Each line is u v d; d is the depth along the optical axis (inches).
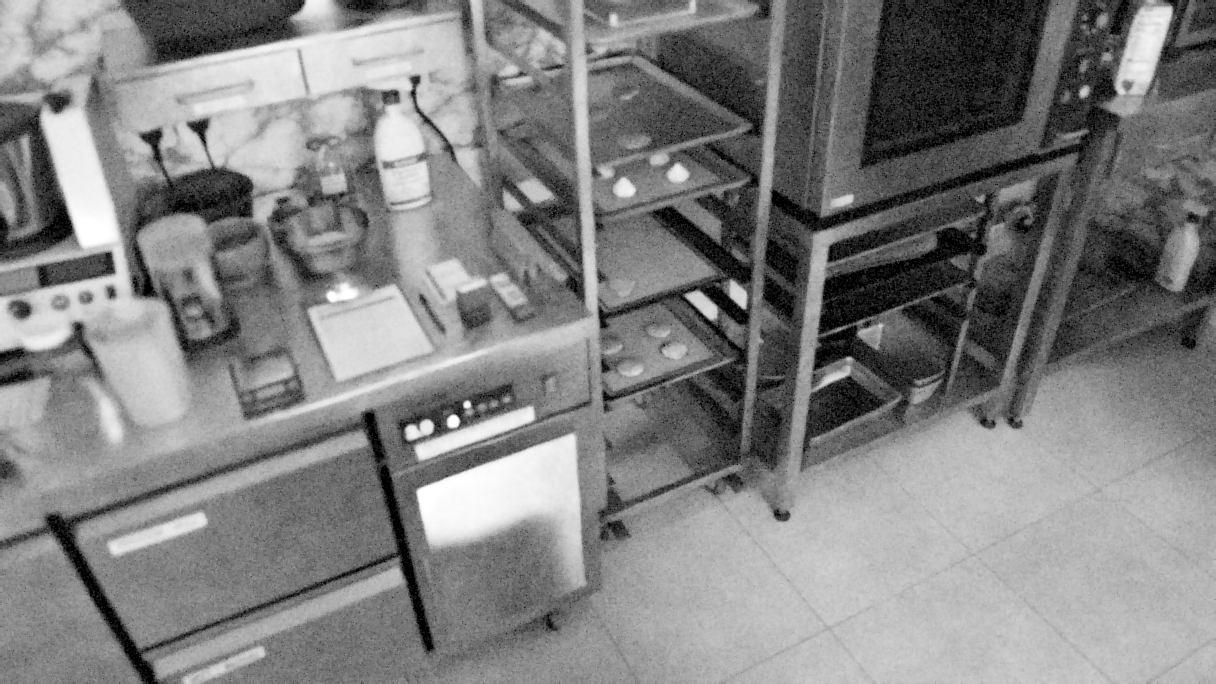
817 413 88.87
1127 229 109.95
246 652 58.55
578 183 59.31
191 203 69.82
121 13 60.41
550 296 58.46
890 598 78.02
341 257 60.21
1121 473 88.87
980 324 96.60
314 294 59.66
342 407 51.35
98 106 58.43
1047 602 76.96
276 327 56.72
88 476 46.36
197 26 54.90
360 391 51.36
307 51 57.67
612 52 79.77
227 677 58.94
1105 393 98.71
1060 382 100.51
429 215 67.94
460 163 78.77
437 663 74.40
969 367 93.88
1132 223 109.07
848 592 78.69
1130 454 90.96
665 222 79.79
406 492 57.63
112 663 53.94
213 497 51.07
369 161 74.76
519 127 75.60
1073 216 80.02
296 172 72.40
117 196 58.31
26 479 46.31
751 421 81.03
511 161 80.98
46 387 52.50
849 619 76.46
